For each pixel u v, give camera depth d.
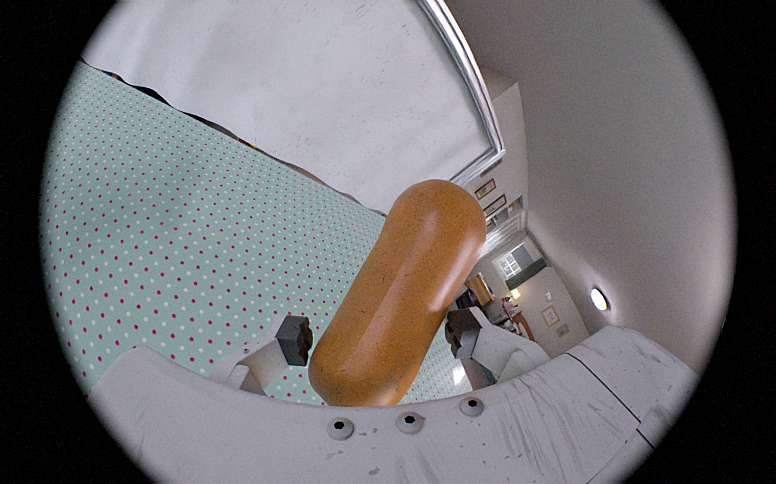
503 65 1.153
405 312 0.071
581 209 1.453
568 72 0.630
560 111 0.956
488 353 0.065
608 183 0.859
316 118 0.469
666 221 0.375
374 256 0.090
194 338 0.147
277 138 0.468
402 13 0.308
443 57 0.430
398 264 0.081
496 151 0.732
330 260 0.455
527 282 4.227
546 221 2.790
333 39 0.327
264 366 0.054
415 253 0.082
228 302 0.217
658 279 0.499
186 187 0.238
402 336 0.067
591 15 0.220
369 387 0.057
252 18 0.213
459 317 0.077
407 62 0.423
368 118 0.533
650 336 0.555
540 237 3.759
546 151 1.533
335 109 0.472
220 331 0.183
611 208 0.939
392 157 0.672
